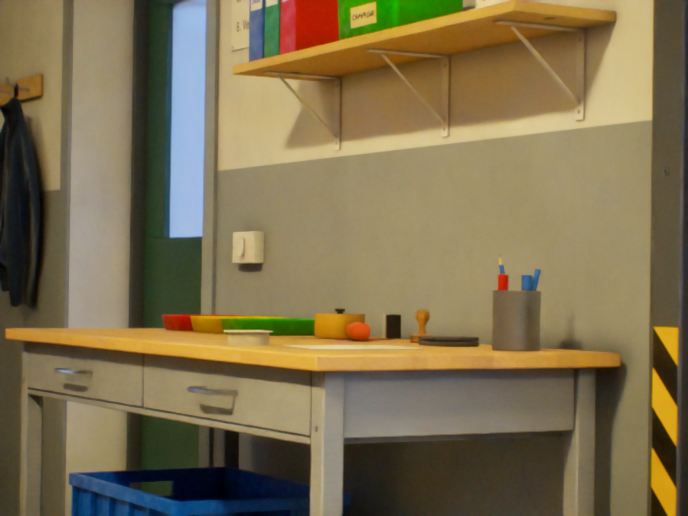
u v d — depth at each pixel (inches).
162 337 138.41
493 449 133.43
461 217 137.94
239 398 119.25
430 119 142.32
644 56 118.74
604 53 122.57
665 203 110.47
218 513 136.65
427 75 142.86
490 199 134.46
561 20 120.99
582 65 124.42
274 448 165.13
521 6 117.50
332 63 146.15
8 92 231.04
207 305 177.77
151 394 132.43
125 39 217.58
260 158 169.03
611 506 120.79
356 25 137.47
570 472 119.17
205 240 178.50
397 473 145.61
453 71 139.47
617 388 120.48
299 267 161.49
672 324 109.64
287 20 146.54
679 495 109.01
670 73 110.30
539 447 128.26
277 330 147.89
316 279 158.58
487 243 134.70
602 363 118.20
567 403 118.59
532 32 126.84
